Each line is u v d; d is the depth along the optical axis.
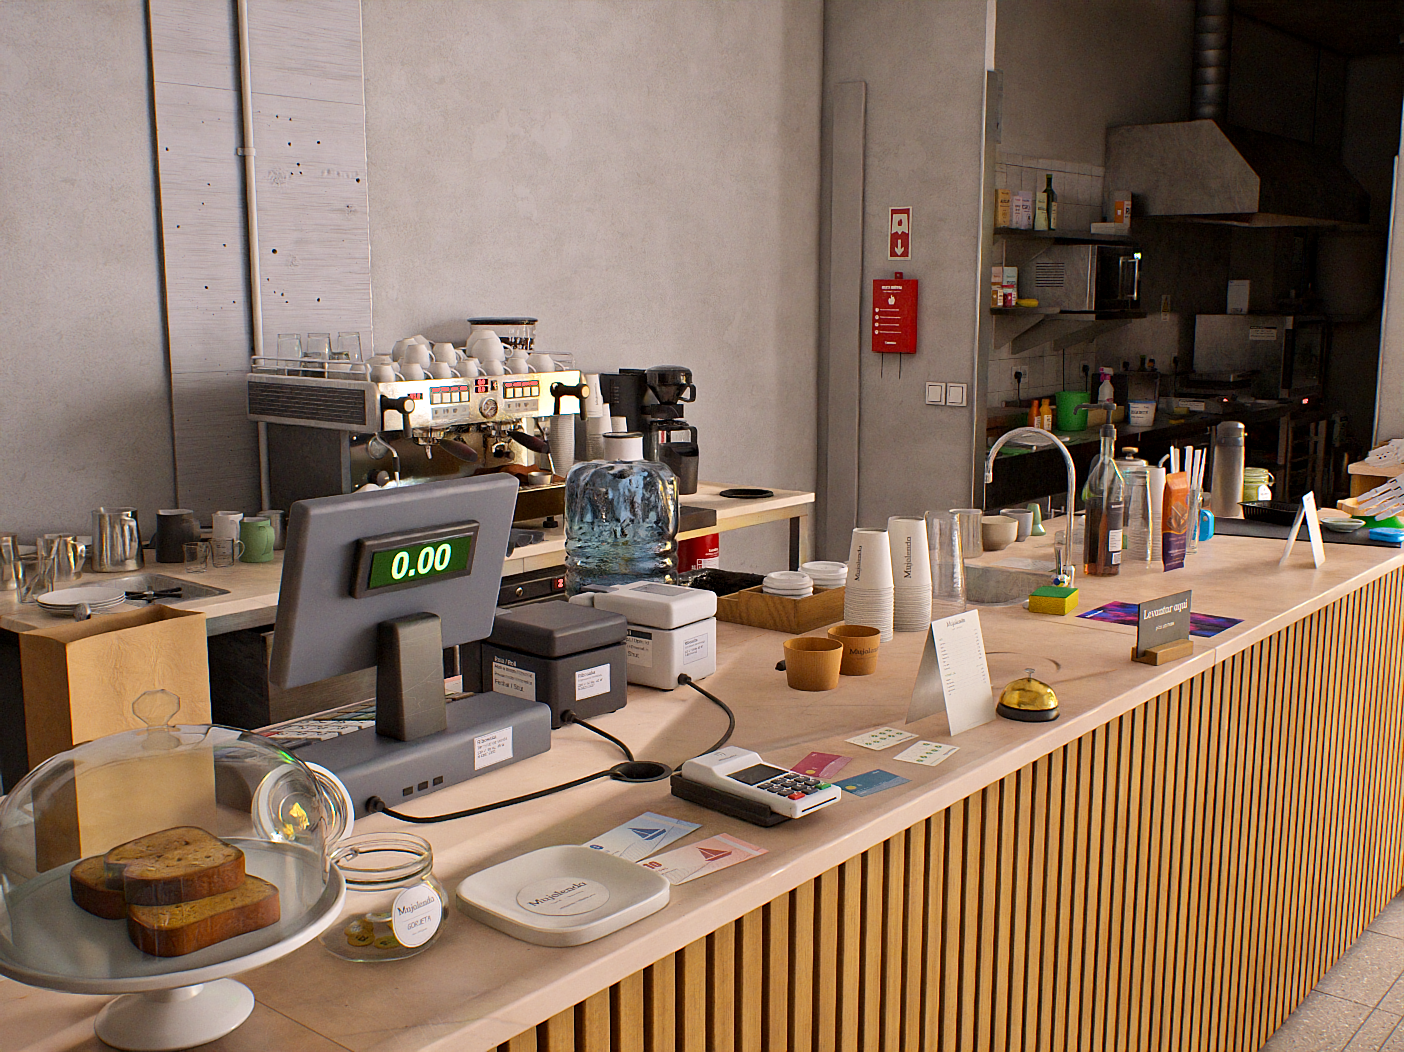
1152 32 7.852
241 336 3.778
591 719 1.938
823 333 5.763
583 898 1.363
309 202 3.893
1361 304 9.959
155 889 1.083
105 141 3.459
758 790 1.565
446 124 4.237
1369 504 3.374
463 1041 1.134
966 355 5.373
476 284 4.390
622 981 1.330
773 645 2.337
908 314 5.452
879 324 5.537
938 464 5.507
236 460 3.807
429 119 4.188
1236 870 2.647
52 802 1.411
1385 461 2.500
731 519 4.208
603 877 1.408
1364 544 3.240
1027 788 1.935
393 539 1.573
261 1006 1.168
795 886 1.470
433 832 1.539
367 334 4.083
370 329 4.089
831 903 1.591
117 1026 1.115
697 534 4.096
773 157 5.434
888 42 5.413
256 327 3.785
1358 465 4.968
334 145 3.934
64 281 3.420
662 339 5.065
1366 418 10.603
